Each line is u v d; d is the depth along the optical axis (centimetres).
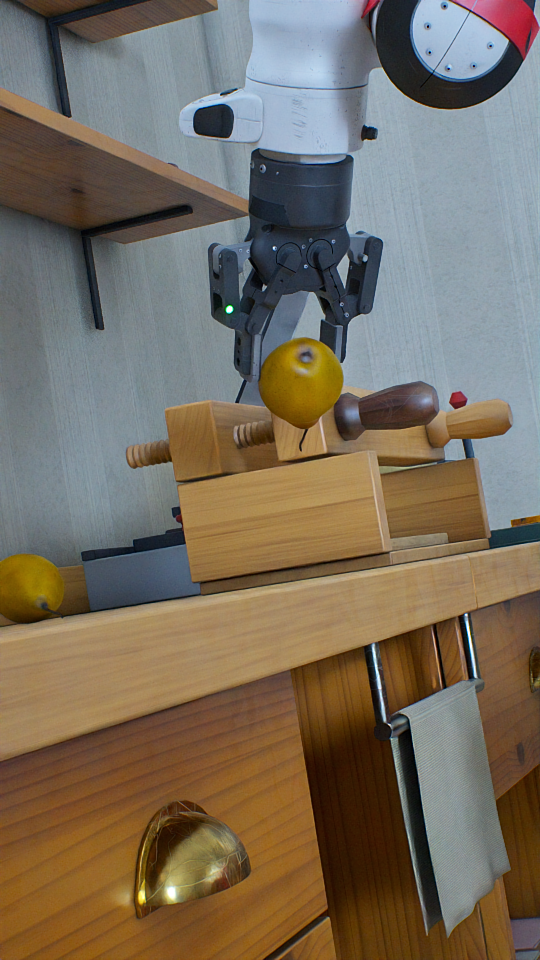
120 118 268.6
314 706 148.6
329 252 130.8
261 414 163.9
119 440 247.4
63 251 240.2
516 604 169.3
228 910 83.2
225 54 313.6
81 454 234.6
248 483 150.9
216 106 126.1
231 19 313.3
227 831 79.1
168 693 70.6
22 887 65.0
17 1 239.9
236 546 151.2
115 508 242.1
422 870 117.0
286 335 243.5
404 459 175.4
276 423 149.8
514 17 114.1
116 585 205.6
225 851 77.4
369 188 305.0
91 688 64.0
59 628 62.6
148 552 204.3
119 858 73.1
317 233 130.7
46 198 221.5
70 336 237.7
